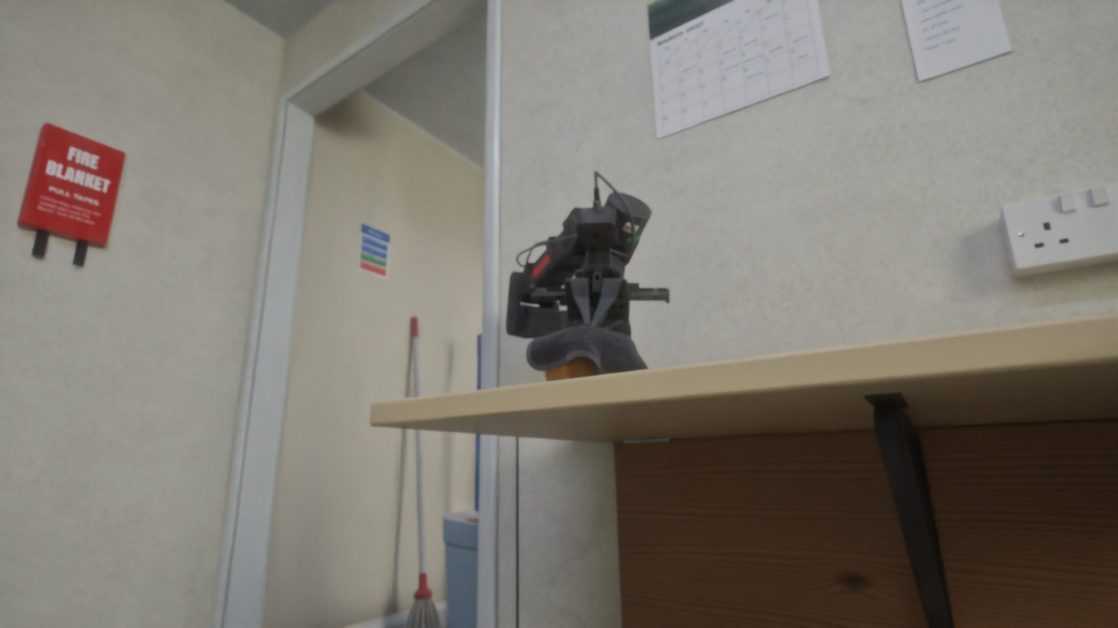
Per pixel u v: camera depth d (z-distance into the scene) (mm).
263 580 1654
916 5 826
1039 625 606
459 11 1601
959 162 756
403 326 2362
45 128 1420
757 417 538
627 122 1094
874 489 719
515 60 1324
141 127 1642
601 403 432
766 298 868
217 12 1894
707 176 970
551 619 969
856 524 722
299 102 1984
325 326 2049
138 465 1503
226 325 1754
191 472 1607
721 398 391
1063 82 708
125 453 1483
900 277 769
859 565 711
